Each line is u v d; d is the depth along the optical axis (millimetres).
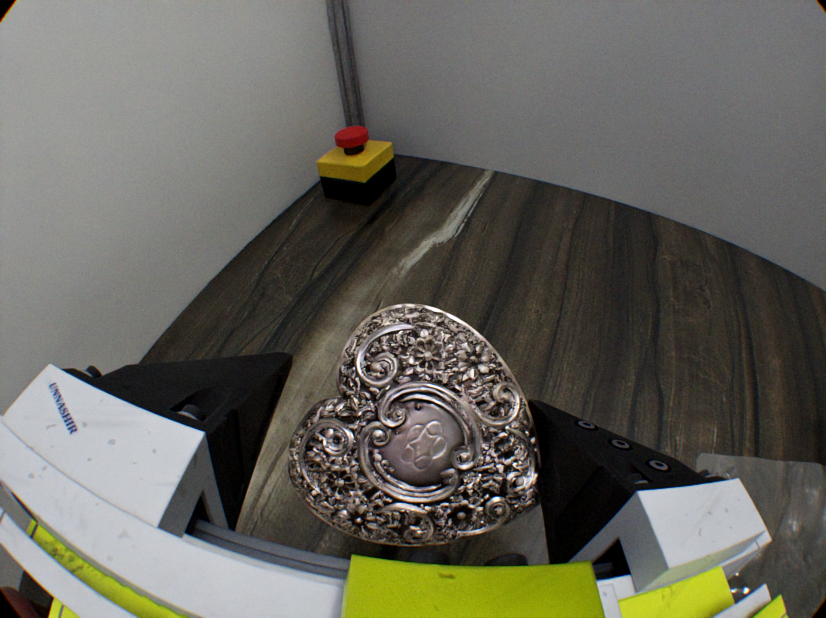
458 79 406
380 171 438
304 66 389
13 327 165
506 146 446
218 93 301
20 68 94
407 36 386
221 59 284
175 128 274
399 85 445
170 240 314
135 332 299
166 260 316
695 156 324
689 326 290
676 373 261
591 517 72
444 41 374
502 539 200
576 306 318
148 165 263
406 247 386
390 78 442
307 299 348
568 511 83
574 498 82
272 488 230
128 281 280
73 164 190
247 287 367
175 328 337
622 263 350
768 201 294
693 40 231
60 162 177
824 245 260
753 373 245
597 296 323
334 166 419
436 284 348
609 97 336
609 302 318
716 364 259
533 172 455
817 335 251
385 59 422
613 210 411
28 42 86
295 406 274
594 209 413
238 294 361
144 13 180
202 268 363
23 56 90
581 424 104
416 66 414
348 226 419
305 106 420
